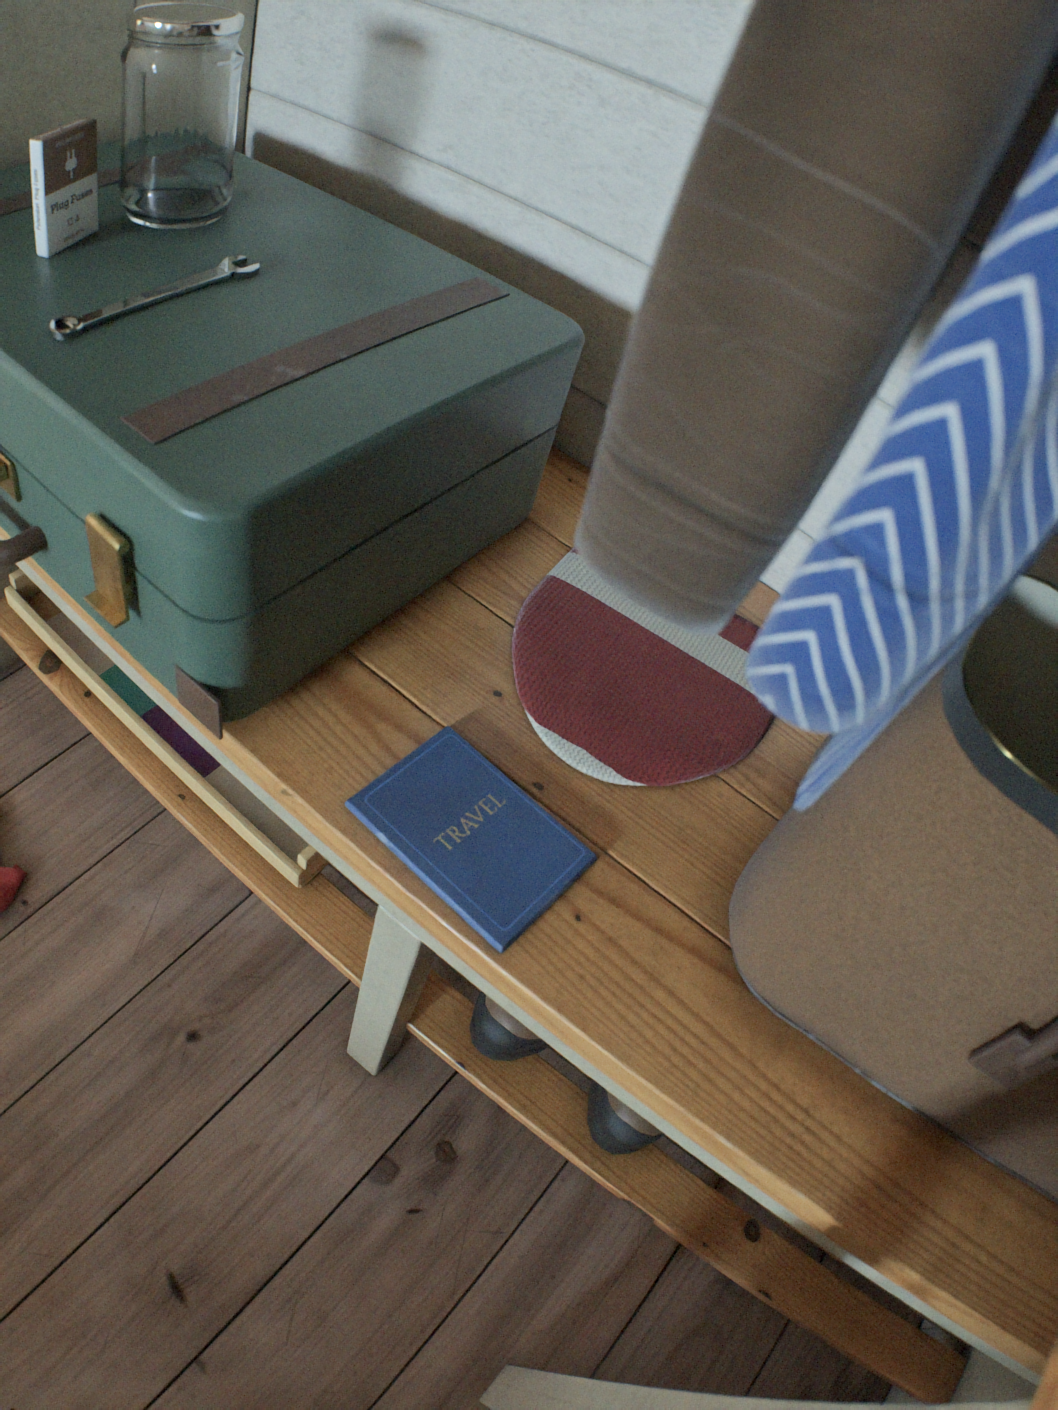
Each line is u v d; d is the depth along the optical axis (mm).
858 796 429
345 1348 690
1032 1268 442
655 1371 729
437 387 537
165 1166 756
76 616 669
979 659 569
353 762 572
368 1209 780
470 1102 874
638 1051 492
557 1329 742
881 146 163
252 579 471
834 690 229
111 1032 824
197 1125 790
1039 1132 434
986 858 377
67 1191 714
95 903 905
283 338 537
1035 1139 438
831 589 209
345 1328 702
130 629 544
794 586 222
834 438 217
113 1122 768
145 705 910
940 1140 490
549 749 616
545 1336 735
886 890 415
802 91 166
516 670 648
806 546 748
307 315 561
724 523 245
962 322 152
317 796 550
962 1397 635
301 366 518
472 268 660
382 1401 665
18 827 933
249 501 435
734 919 517
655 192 647
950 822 383
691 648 700
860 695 229
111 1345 636
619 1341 744
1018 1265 442
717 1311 779
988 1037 412
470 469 607
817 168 175
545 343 605
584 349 772
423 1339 711
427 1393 679
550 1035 552
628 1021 503
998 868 375
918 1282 433
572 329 628
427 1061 891
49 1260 668
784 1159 466
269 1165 784
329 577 540
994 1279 435
